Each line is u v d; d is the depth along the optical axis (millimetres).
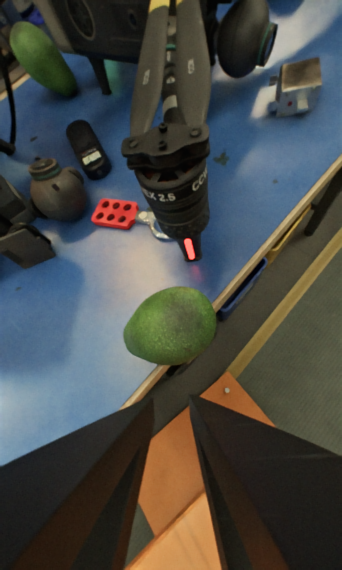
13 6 434
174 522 151
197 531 146
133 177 323
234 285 246
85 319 259
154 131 141
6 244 264
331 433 785
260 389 869
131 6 275
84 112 401
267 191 272
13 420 234
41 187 263
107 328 250
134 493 62
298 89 280
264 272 1031
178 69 170
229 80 355
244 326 965
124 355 236
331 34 343
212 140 319
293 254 1034
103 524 54
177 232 189
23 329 270
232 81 353
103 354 240
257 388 873
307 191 262
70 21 327
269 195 269
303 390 842
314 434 792
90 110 399
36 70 387
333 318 907
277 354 901
